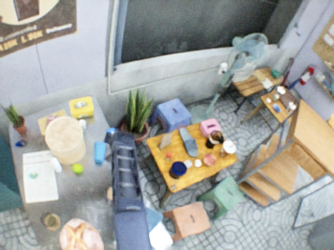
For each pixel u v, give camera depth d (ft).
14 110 2.993
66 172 3.344
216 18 9.045
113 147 2.261
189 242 5.211
